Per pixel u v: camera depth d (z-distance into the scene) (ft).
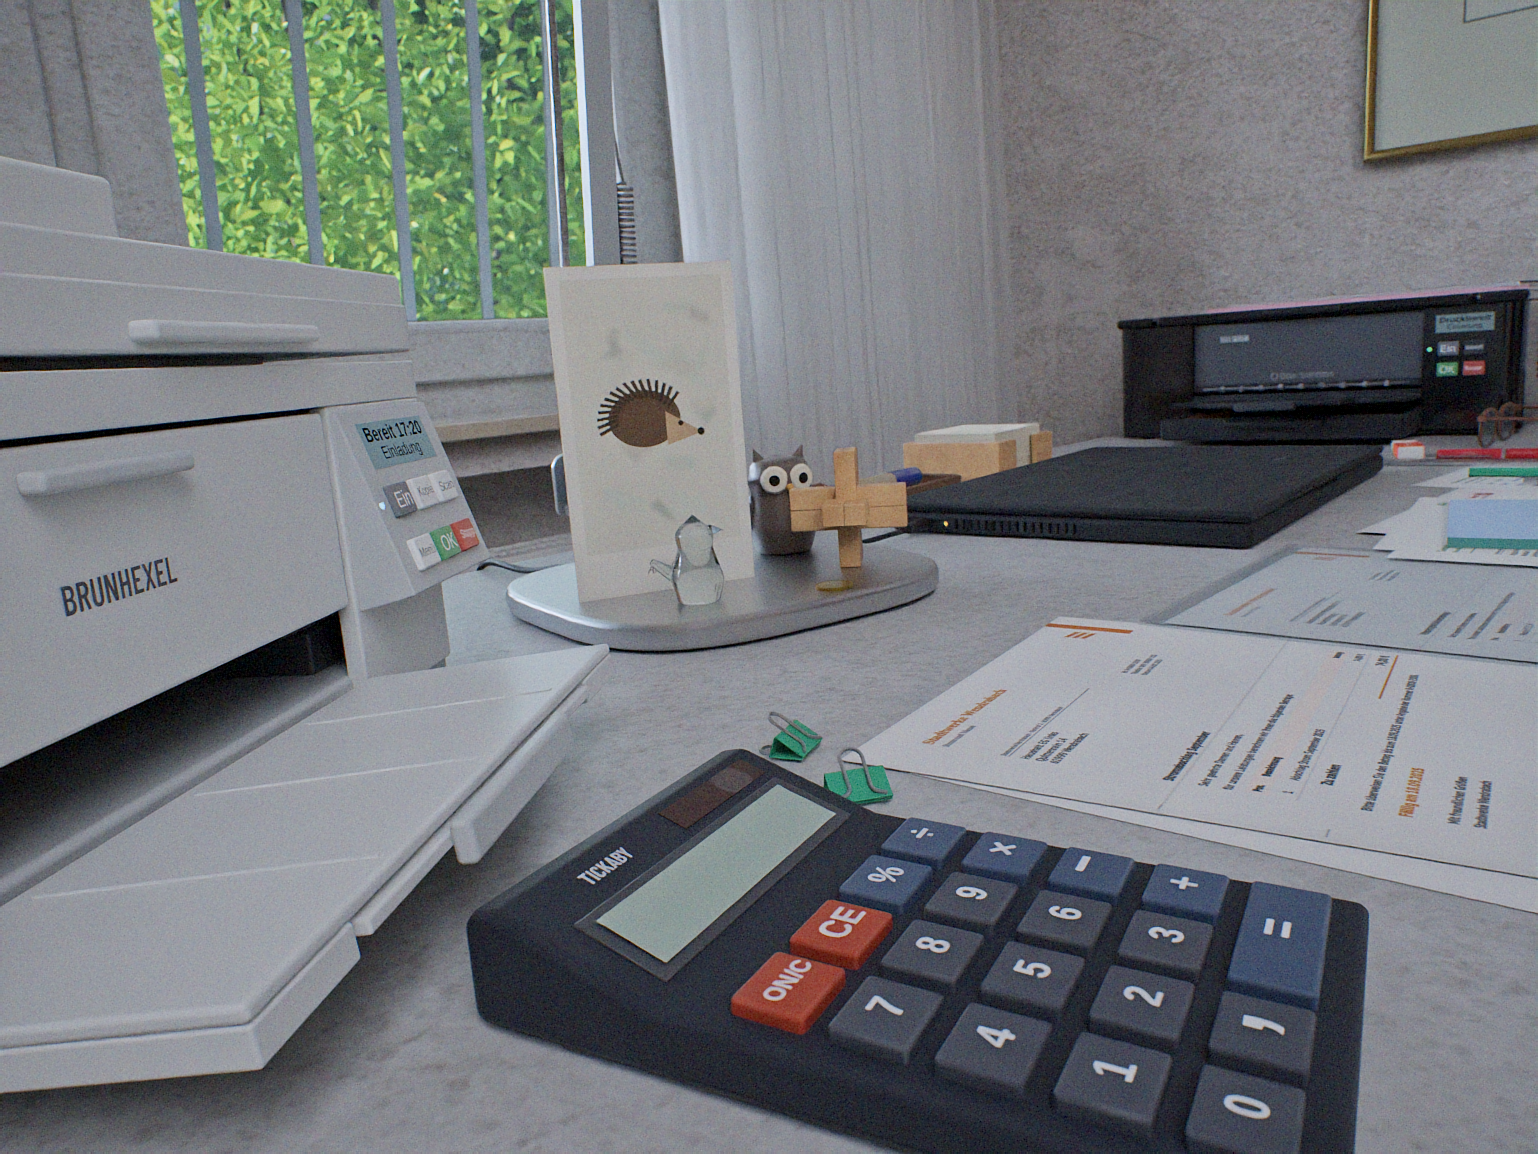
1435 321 3.892
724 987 0.720
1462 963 0.774
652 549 1.967
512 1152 0.654
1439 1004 0.731
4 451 0.878
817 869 0.874
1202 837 0.990
